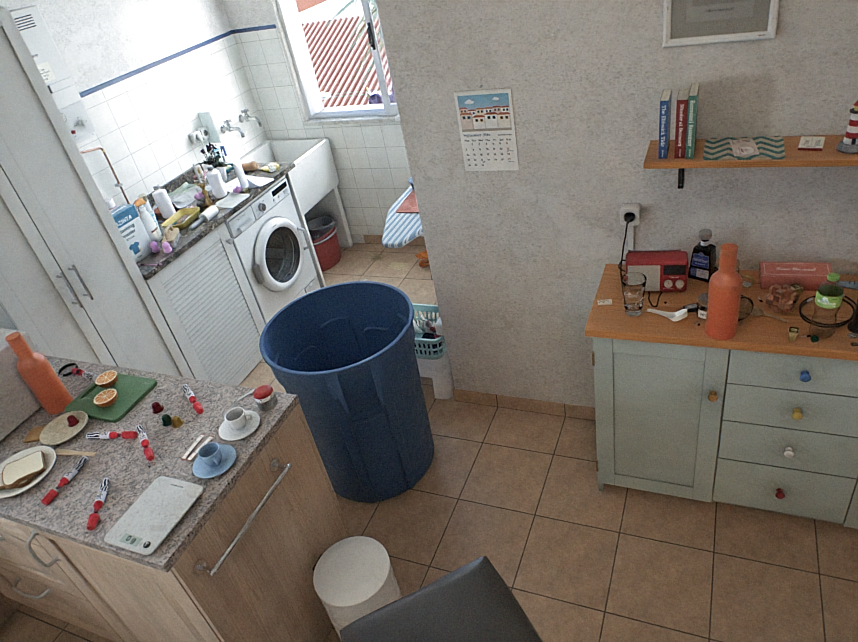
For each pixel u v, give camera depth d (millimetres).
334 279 4409
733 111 1923
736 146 1883
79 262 2615
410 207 3033
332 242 4495
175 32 3726
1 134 2287
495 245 2537
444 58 2165
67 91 2897
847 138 1737
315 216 4711
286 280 3893
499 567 2362
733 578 2168
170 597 1702
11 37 2282
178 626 1819
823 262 2088
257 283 3695
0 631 2514
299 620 2076
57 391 2077
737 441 2128
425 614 1423
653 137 2058
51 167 2470
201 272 3244
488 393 3052
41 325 2486
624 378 2159
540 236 2435
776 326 1915
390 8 2133
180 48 3770
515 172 2316
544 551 2383
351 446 2481
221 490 1680
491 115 2217
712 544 2285
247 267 3603
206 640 1792
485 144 2290
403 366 2418
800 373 1889
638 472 2399
